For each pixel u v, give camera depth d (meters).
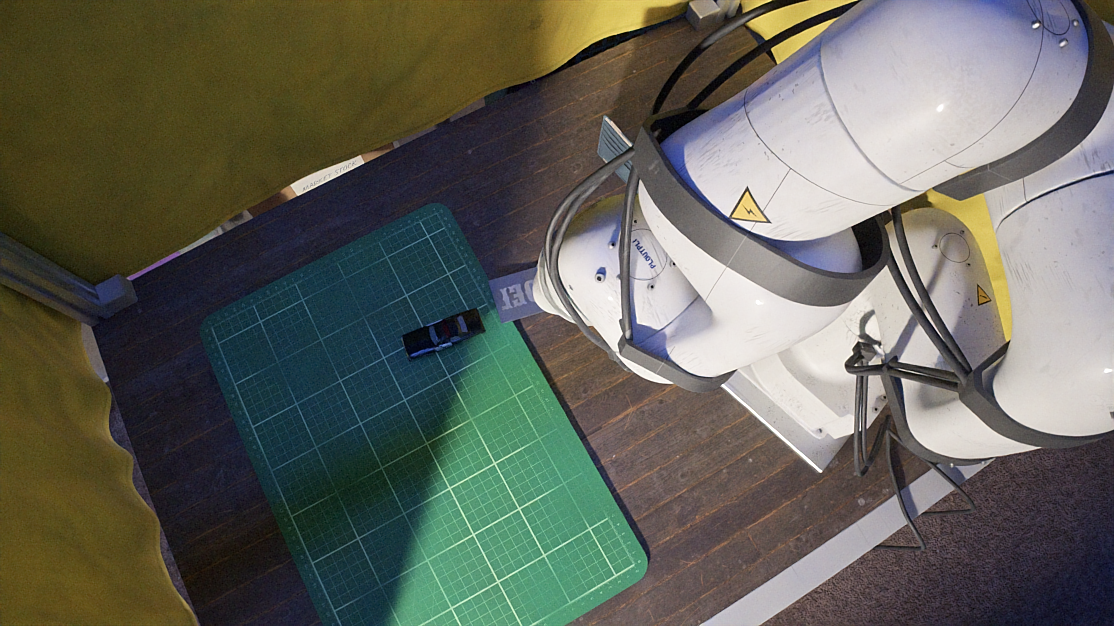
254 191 0.738
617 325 0.401
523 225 0.754
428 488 0.663
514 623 0.625
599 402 0.694
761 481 0.670
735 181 0.294
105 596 0.521
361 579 0.635
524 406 0.689
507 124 0.794
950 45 0.212
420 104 0.746
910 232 0.450
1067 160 0.247
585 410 0.691
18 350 0.566
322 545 0.644
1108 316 0.231
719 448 0.680
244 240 0.745
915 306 0.328
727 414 0.691
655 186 0.329
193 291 0.726
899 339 0.443
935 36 0.214
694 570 0.644
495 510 0.657
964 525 1.331
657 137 0.358
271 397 0.688
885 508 0.665
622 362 0.442
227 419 0.684
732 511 0.661
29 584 0.444
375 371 0.698
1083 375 0.242
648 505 0.663
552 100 0.805
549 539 0.649
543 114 0.799
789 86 0.267
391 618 0.625
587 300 0.401
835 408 0.610
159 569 0.624
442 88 0.743
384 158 0.778
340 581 0.634
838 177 0.262
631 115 0.799
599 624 0.628
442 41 0.679
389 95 0.708
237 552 0.643
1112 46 0.226
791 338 0.337
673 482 0.670
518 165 0.777
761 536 0.654
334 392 0.691
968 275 0.428
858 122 0.243
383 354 0.704
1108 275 0.231
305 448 0.673
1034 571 1.300
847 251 0.320
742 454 0.679
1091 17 0.223
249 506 0.657
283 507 0.655
